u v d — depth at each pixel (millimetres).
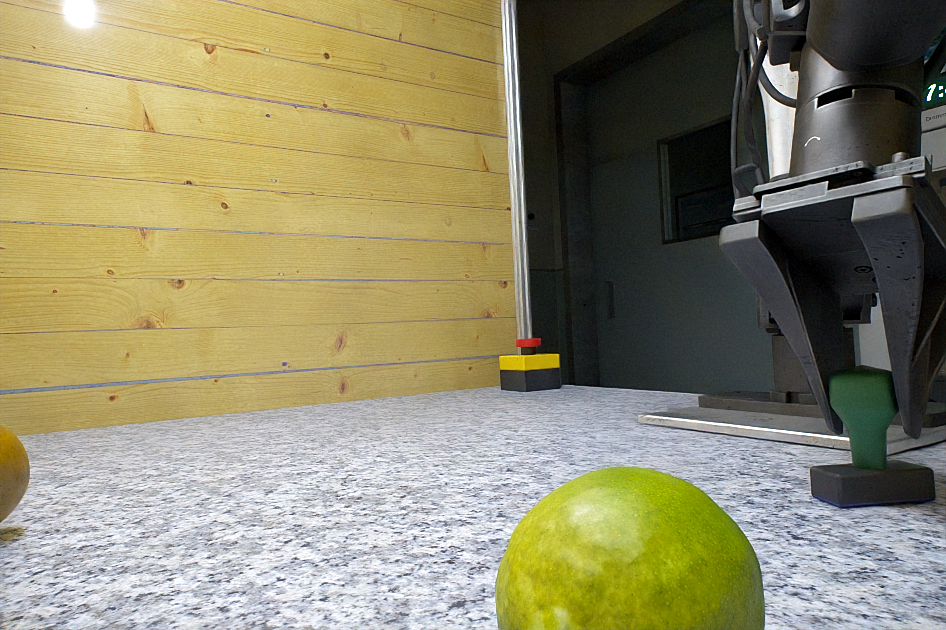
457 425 630
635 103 2846
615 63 2829
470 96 1071
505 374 982
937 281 304
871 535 263
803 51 356
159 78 820
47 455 575
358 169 958
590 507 135
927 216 266
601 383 3065
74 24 775
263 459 497
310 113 923
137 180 801
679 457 430
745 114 476
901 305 284
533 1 3073
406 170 1001
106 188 783
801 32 345
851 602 203
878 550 246
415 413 746
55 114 759
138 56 809
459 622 200
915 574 223
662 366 2753
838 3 278
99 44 787
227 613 216
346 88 954
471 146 1068
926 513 289
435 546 272
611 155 2975
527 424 614
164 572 258
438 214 1027
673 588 121
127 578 254
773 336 558
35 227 743
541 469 412
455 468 428
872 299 516
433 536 286
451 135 1048
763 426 487
